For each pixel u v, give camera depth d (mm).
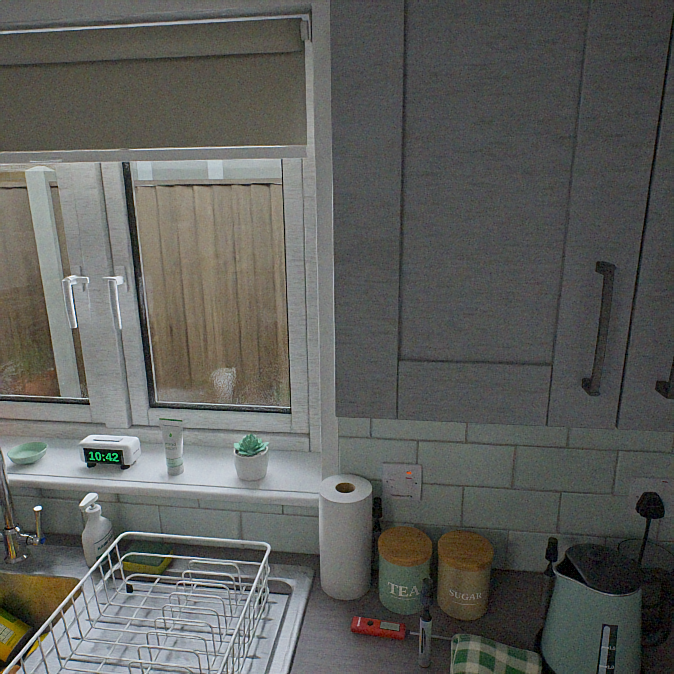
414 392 761
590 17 611
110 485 1231
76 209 1291
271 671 928
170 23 1029
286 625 1027
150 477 1263
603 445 1067
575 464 1086
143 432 1433
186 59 1053
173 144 1101
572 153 661
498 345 737
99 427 1451
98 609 1028
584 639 841
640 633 848
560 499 1113
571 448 1080
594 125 640
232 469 1296
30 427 1478
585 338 709
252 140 1077
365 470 1154
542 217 685
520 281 710
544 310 716
